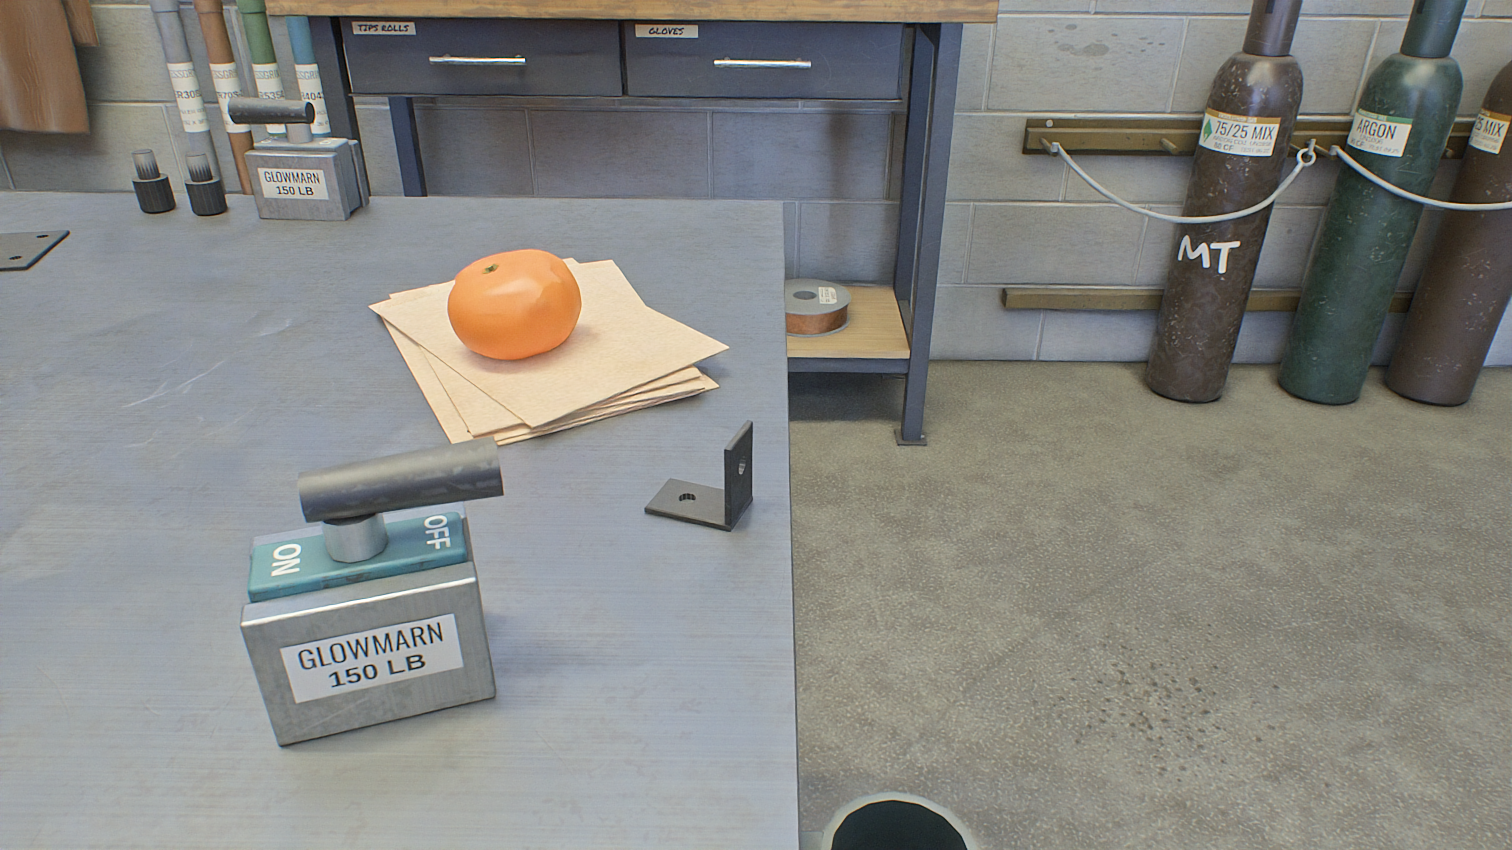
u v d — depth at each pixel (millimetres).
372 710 323
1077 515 1956
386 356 564
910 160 2202
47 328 593
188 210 788
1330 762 1427
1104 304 2424
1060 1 2128
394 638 312
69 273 670
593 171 2319
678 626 369
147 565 398
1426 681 1569
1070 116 2245
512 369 531
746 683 344
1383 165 2086
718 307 629
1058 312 2480
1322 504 1996
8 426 493
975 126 2258
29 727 325
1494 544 1884
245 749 317
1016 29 2155
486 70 1820
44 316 608
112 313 613
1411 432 2249
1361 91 2212
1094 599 1735
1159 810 1353
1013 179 2317
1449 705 1525
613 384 511
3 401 515
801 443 2185
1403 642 1647
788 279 2272
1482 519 1955
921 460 2128
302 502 299
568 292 526
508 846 287
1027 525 1925
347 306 625
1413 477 2086
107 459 467
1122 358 2540
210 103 2257
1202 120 2141
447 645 320
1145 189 2325
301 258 698
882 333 2154
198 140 2196
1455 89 2007
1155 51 2175
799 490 2024
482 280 519
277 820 294
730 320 611
